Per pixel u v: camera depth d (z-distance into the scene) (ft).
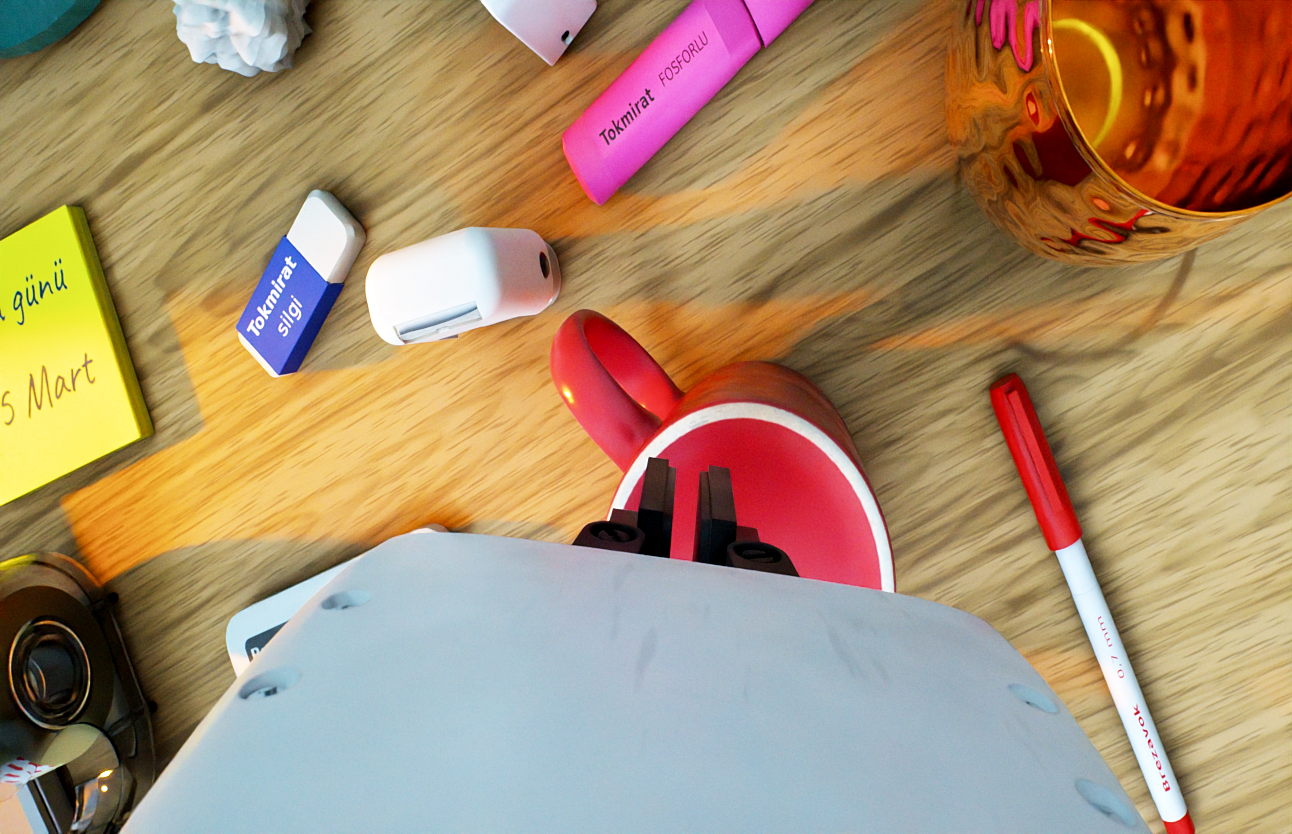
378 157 1.054
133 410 1.114
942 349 0.990
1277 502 0.961
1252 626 0.981
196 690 1.181
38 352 1.118
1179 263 0.945
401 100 1.041
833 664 0.306
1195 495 0.972
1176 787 0.988
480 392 1.073
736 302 1.016
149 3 1.070
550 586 0.344
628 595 0.343
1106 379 0.970
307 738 0.235
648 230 1.020
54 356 1.116
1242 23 0.806
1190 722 1.003
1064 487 0.961
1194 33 0.862
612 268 1.031
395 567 0.359
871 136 0.972
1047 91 0.613
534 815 0.205
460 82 1.029
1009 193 0.734
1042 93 0.620
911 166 0.970
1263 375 0.947
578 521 1.076
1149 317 0.956
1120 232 0.659
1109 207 0.635
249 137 1.073
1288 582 0.970
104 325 1.104
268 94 1.063
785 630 0.330
